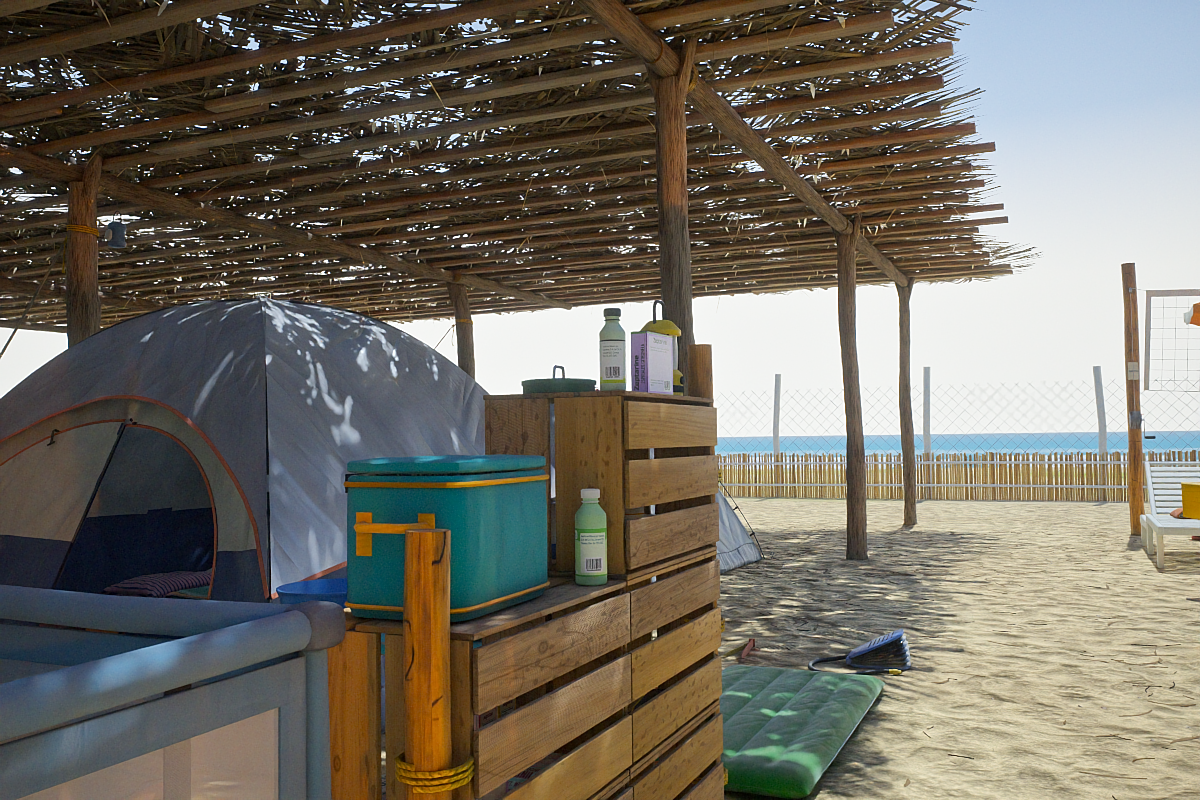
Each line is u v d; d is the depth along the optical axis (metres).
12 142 5.470
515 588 1.484
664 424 1.923
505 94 4.680
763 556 7.843
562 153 5.821
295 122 5.110
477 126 5.179
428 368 4.598
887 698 3.670
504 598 1.447
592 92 4.816
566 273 10.174
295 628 1.166
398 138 5.375
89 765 0.936
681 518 1.993
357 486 1.404
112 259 8.729
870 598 5.910
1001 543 8.737
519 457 1.512
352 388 4.003
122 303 10.578
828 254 9.114
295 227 7.852
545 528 1.584
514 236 8.083
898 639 4.112
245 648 1.092
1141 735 3.183
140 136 5.353
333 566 3.360
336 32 4.042
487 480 1.411
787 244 8.767
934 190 6.713
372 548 1.392
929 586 6.344
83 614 1.355
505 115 5.096
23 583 3.694
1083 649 4.463
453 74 4.505
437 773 1.238
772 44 4.125
